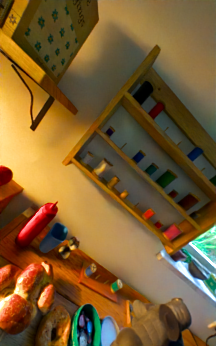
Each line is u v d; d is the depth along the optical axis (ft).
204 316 2.017
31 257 1.171
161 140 1.120
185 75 1.103
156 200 1.469
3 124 1.313
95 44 1.074
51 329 0.883
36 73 0.575
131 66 1.105
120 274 1.849
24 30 0.588
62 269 1.295
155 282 1.857
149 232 1.605
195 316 2.029
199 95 1.140
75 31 0.809
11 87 1.207
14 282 0.852
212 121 1.196
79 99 1.205
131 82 0.935
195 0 0.961
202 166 1.324
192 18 0.992
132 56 1.084
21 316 0.721
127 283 1.896
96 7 0.806
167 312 0.280
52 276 1.056
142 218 1.295
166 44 1.048
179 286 1.853
